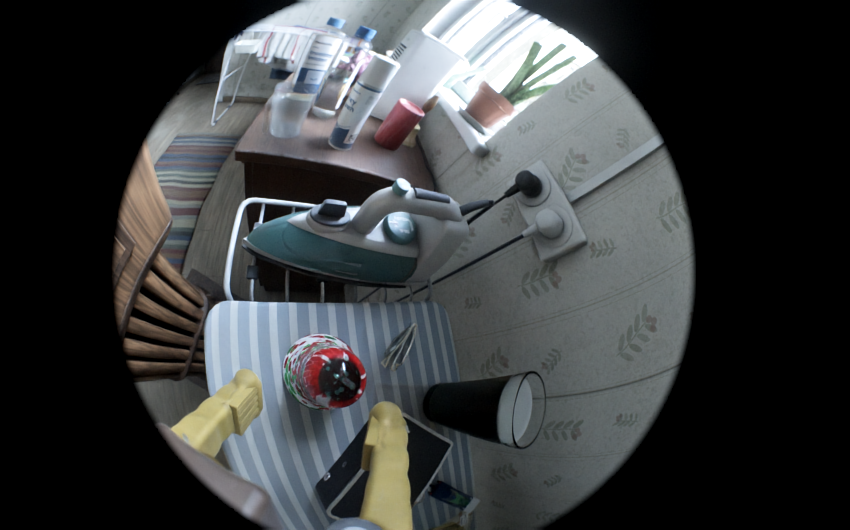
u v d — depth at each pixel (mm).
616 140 146
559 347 245
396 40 853
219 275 782
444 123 478
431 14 502
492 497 251
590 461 130
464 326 414
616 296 177
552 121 236
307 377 138
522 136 295
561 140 231
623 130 128
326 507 95
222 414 57
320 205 201
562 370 233
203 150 832
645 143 97
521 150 302
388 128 385
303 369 147
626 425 108
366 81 227
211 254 779
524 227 311
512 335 320
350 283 277
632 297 155
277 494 105
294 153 289
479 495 280
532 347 285
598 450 129
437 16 478
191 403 461
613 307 180
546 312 272
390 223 247
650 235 129
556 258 254
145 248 100
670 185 82
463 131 374
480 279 389
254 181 318
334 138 327
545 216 216
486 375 354
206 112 864
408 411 241
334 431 183
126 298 73
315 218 193
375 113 452
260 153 255
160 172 578
